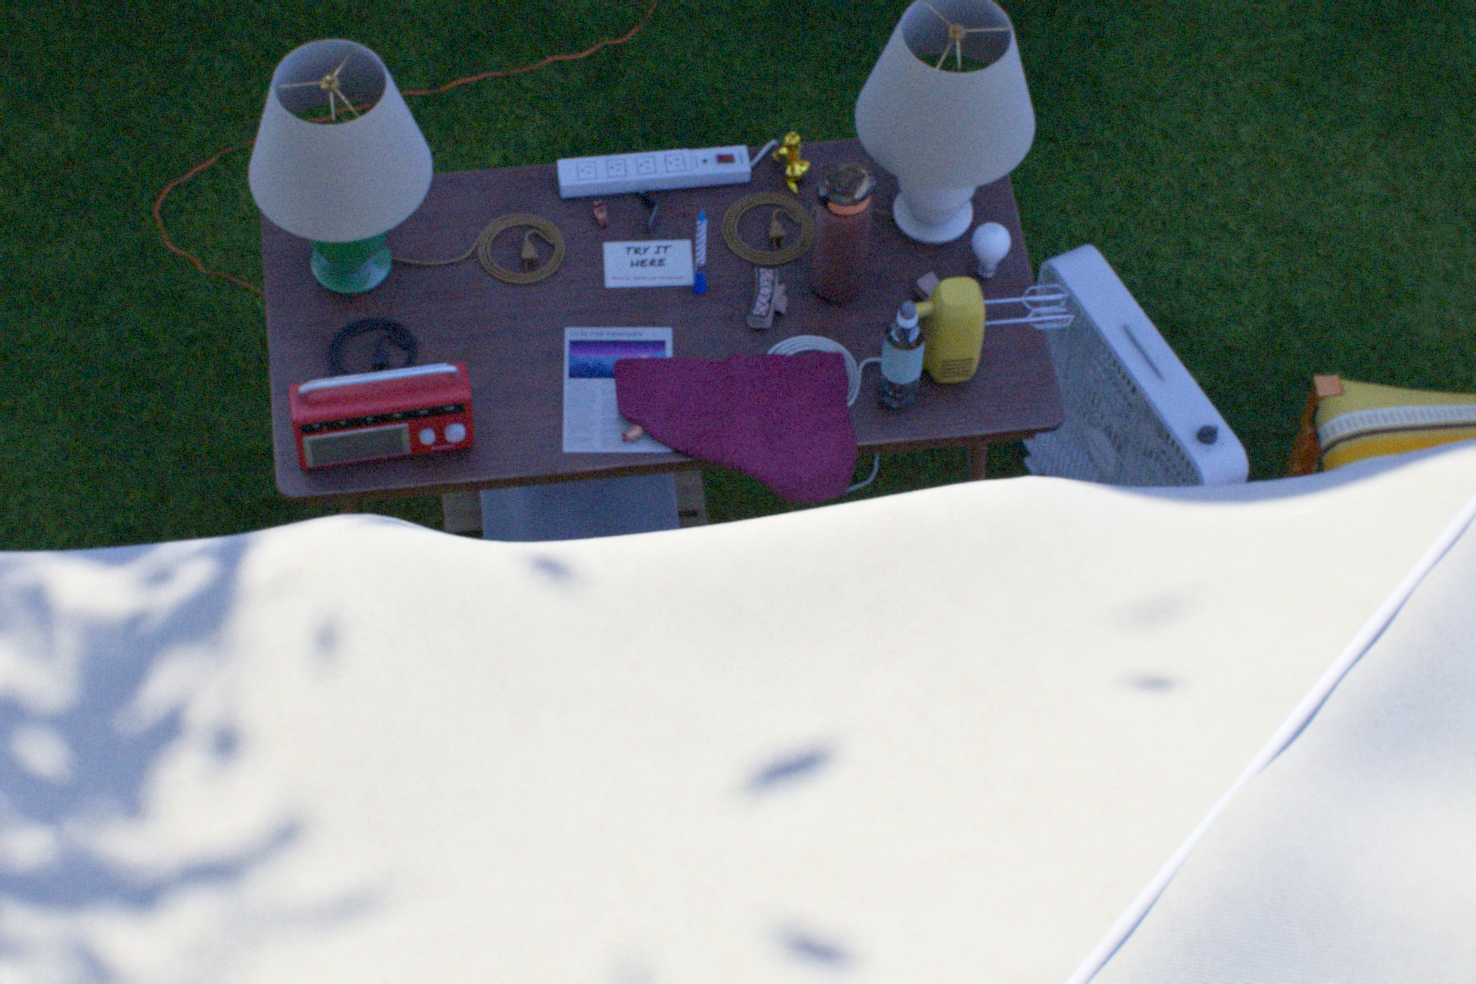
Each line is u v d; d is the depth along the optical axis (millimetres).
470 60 6050
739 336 4762
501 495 5057
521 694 3039
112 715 3060
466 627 3075
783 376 4689
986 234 4748
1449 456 3213
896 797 2942
